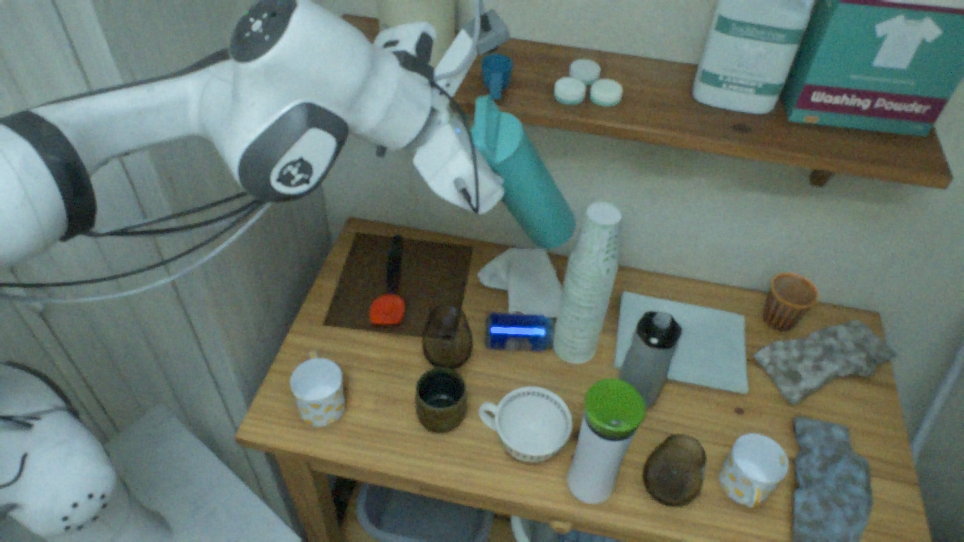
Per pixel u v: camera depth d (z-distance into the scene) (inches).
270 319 52.57
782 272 53.89
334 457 44.48
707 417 47.43
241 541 42.60
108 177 36.32
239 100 23.76
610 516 42.47
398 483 48.60
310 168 25.05
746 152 38.02
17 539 42.24
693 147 38.52
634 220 53.42
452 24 40.30
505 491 43.32
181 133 27.08
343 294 53.70
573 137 49.26
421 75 26.92
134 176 35.81
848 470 43.39
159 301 43.66
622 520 42.32
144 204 37.23
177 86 26.17
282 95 23.45
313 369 46.19
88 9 29.03
